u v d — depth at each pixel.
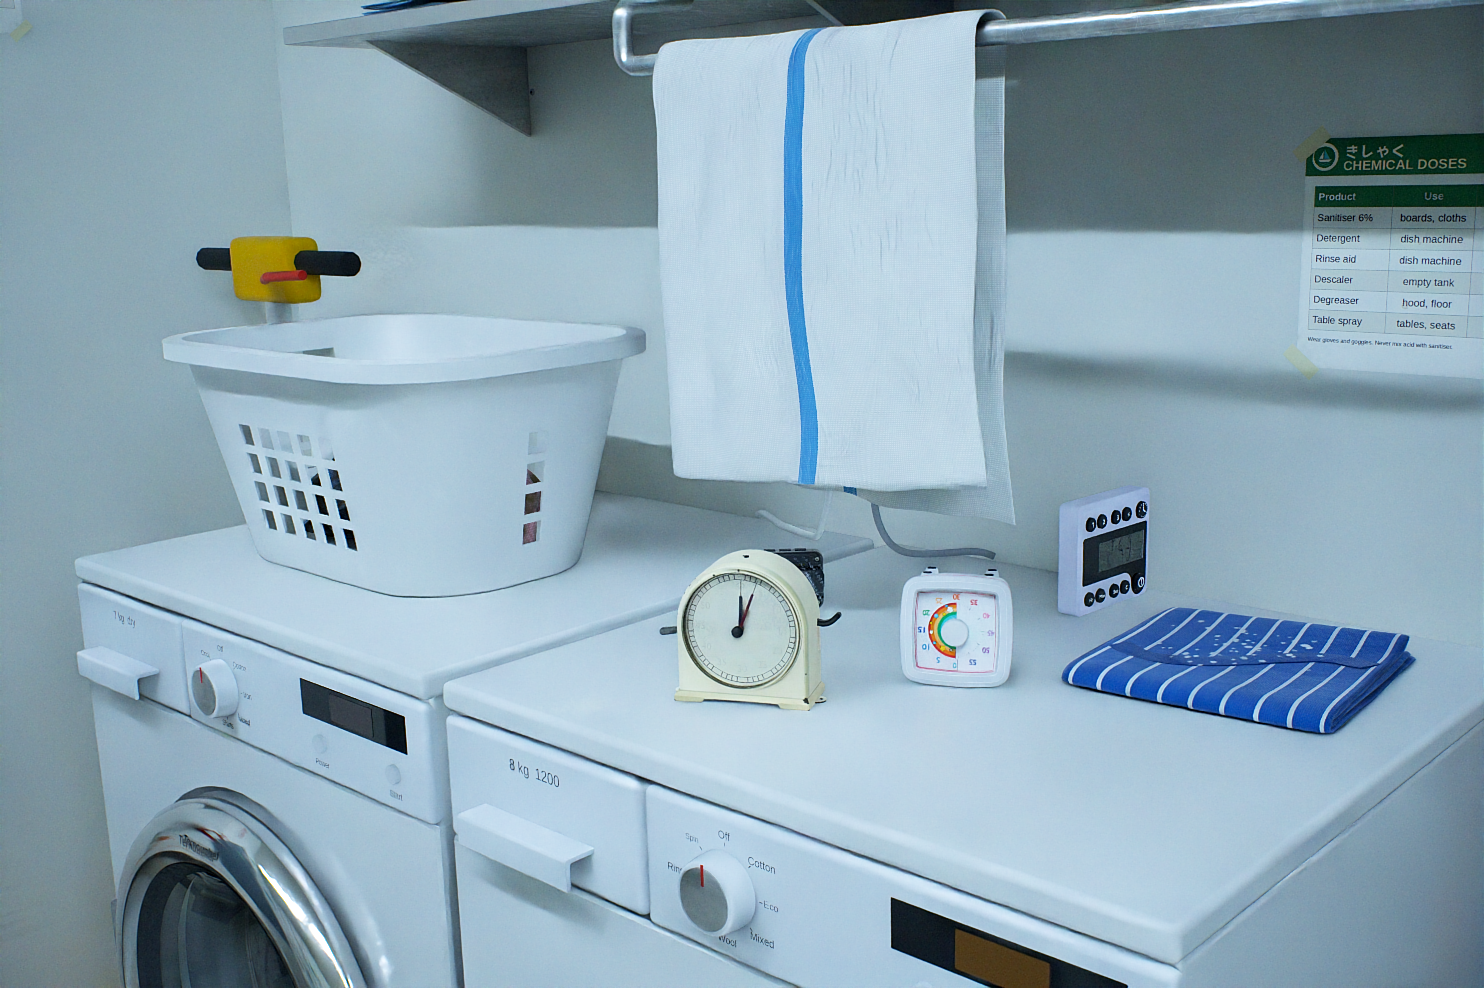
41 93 1.930
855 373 1.125
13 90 1.905
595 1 1.335
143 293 2.058
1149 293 1.314
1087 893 0.796
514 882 1.140
